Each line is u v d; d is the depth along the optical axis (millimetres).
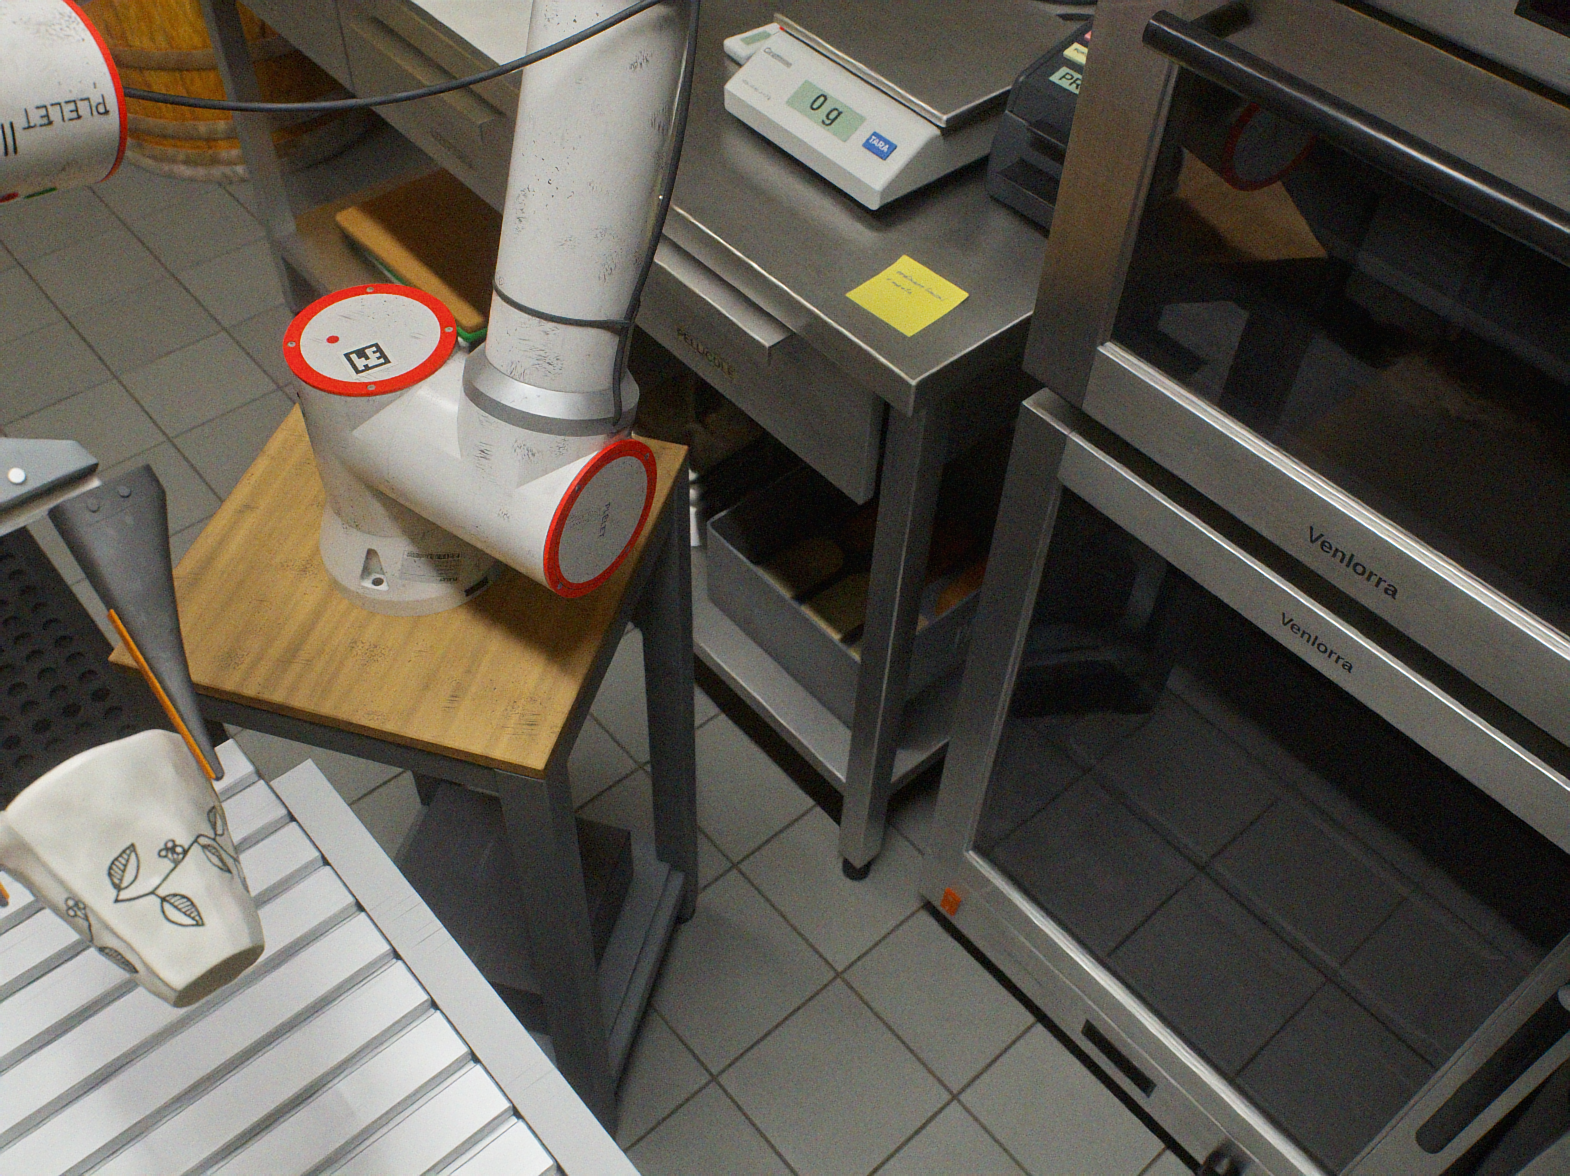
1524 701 919
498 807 1626
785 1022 1733
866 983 1769
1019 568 1283
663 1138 1637
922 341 1209
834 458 1346
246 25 2563
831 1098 1674
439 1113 798
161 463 2315
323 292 2328
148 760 527
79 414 2383
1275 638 1083
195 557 1130
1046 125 1259
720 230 1302
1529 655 899
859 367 1220
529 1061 822
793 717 1783
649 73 808
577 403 902
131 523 537
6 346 2488
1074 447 1146
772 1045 1714
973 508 2025
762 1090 1678
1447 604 928
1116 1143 1651
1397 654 1008
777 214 1321
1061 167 1267
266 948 859
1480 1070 1055
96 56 572
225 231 2723
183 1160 777
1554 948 1023
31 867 510
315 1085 811
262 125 2247
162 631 539
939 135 1300
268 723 1073
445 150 1665
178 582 1113
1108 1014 1560
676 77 828
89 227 2717
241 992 842
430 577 1079
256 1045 824
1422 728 1010
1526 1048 998
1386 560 949
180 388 2433
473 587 1105
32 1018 826
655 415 1959
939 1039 1725
